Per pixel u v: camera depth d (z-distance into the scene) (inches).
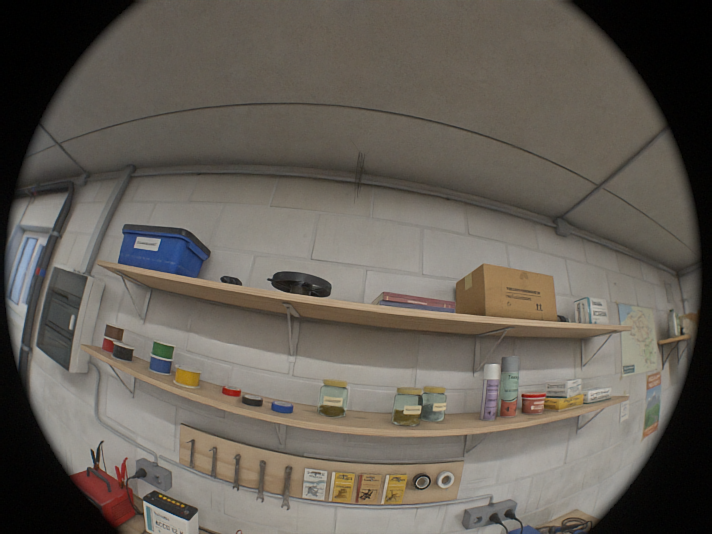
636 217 31.53
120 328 24.86
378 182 39.00
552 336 31.77
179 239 26.11
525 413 24.92
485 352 32.33
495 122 25.98
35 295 26.41
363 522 23.53
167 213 36.28
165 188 37.96
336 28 17.93
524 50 15.66
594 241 41.13
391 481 24.73
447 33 16.74
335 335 32.07
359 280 34.66
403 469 25.64
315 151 36.62
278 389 29.31
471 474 26.33
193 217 36.27
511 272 26.78
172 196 37.45
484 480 25.92
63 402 22.82
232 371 29.55
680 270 41.33
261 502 22.28
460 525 23.23
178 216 36.19
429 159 35.24
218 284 23.56
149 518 15.33
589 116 19.26
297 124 31.50
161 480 20.95
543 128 24.14
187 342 30.04
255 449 25.35
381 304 25.66
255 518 22.53
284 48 20.22
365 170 39.81
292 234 36.24
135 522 14.67
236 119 30.34
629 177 24.30
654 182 22.01
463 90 22.94
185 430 24.98
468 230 38.51
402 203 39.15
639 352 32.92
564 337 32.71
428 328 30.34
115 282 31.57
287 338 31.49
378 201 38.94
